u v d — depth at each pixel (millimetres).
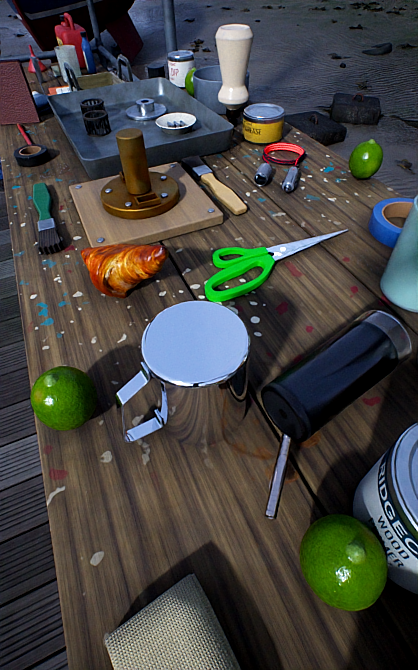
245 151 722
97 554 270
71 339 410
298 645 233
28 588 913
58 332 417
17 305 1592
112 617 245
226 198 580
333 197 598
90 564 266
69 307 444
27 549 971
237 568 262
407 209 544
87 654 233
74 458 319
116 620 244
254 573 260
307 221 553
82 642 237
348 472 305
